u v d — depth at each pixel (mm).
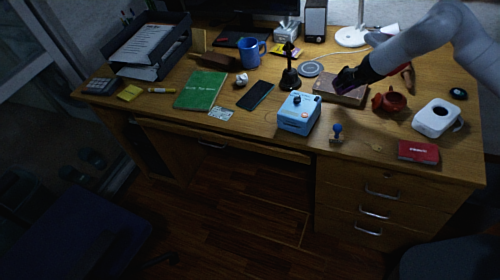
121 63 1291
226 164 1811
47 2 1154
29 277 1007
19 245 1093
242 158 1824
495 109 1322
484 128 1419
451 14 543
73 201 1190
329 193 1080
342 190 1031
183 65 1250
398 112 914
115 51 1244
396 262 1322
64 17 1230
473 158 776
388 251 1266
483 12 1054
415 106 920
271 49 1210
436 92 946
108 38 1450
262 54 1166
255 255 1429
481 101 1319
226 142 1069
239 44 1132
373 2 1172
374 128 887
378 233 1120
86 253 832
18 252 1075
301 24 1329
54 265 1023
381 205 1010
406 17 1169
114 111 1441
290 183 1661
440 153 800
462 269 1006
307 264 1369
